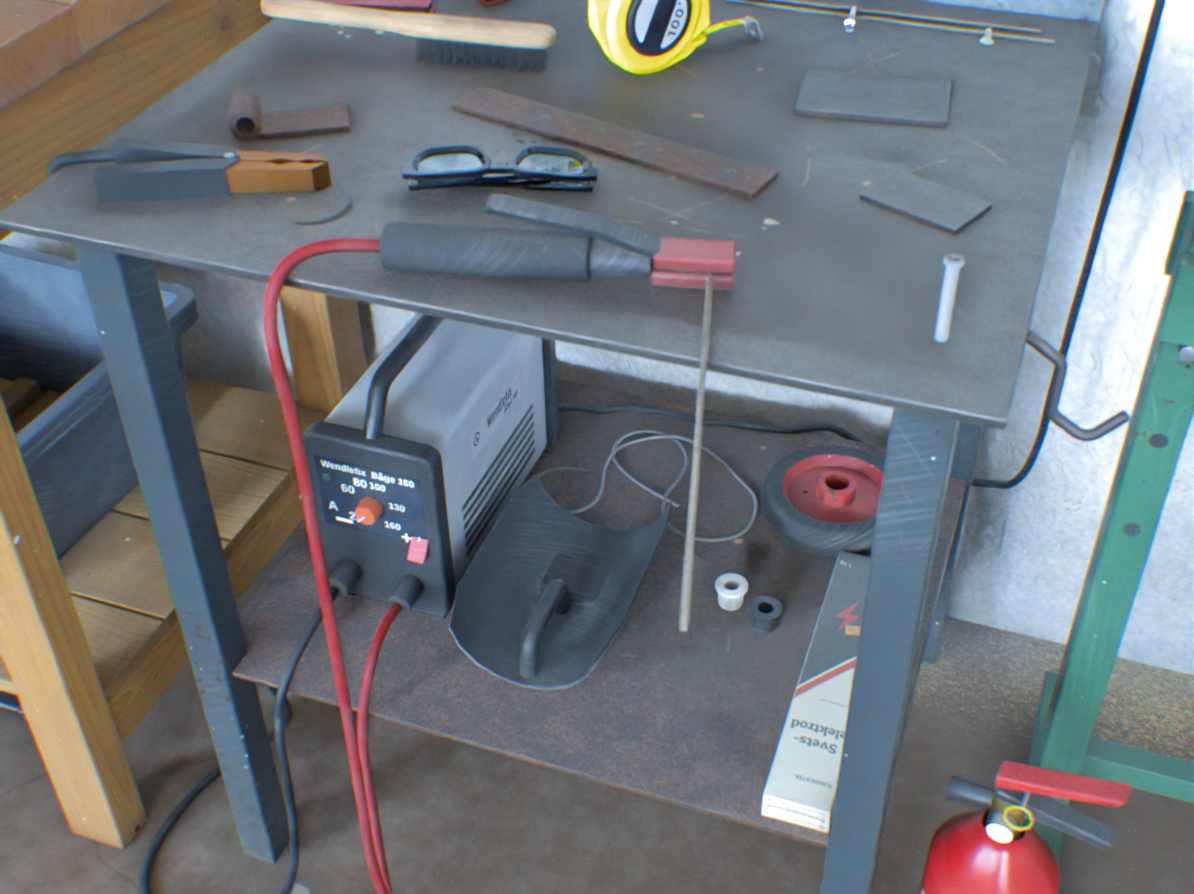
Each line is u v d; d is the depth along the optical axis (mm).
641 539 1452
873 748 1075
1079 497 1621
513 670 1322
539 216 897
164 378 1134
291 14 1221
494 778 1606
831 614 1350
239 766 1421
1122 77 1322
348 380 1803
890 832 1542
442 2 1325
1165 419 1165
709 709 1298
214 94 1170
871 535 1425
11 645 1356
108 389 1563
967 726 1658
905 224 988
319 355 1765
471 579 1351
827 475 1483
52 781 1497
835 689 1274
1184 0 1263
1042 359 1530
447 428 1309
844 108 1122
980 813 1214
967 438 1517
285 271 934
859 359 860
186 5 1347
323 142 1098
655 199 1020
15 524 1250
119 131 1117
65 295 1751
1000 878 1170
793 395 1676
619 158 1070
